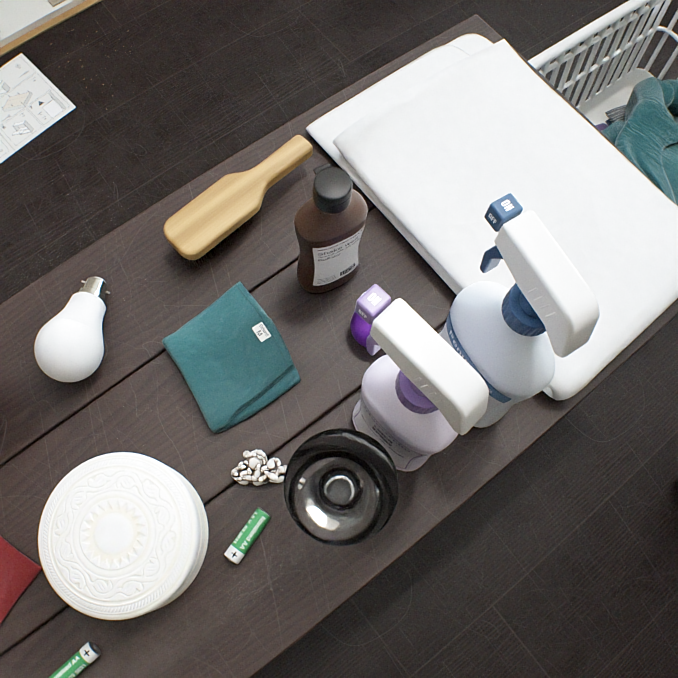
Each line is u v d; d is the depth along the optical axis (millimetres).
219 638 505
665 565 966
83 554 465
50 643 497
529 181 618
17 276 1079
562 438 1026
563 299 347
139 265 607
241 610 513
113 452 549
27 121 1182
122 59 1238
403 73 679
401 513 543
